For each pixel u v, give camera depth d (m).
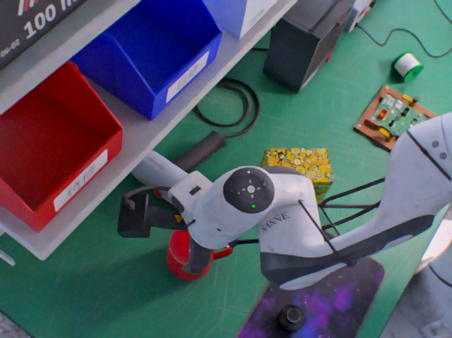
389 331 1.220
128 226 0.858
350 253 0.735
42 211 0.606
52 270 1.064
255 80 1.366
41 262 1.070
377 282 1.127
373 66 1.437
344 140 1.304
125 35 0.806
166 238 1.126
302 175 0.825
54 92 0.701
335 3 1.250
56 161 0.687
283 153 1.154
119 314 1.037
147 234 0.866
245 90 1.346
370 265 1.144
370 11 1.543
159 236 1.126
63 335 1.006
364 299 1.105
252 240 0.867
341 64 1.427
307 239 0.778
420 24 1.539
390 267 1.151
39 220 0.616
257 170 0.760
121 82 0.712
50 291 1.044
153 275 1.083
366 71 1.425
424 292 1.161
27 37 0.415
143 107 0.724
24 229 0.641
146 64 0.783
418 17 1.553
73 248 1.092
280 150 1.157
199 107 1.304
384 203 0.716
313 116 1.330
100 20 0.453
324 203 0.850
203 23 0.764
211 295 1.076
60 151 0.695
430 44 1.503
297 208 0.793
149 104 0.708
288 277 0.770
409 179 0.693
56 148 0.697
